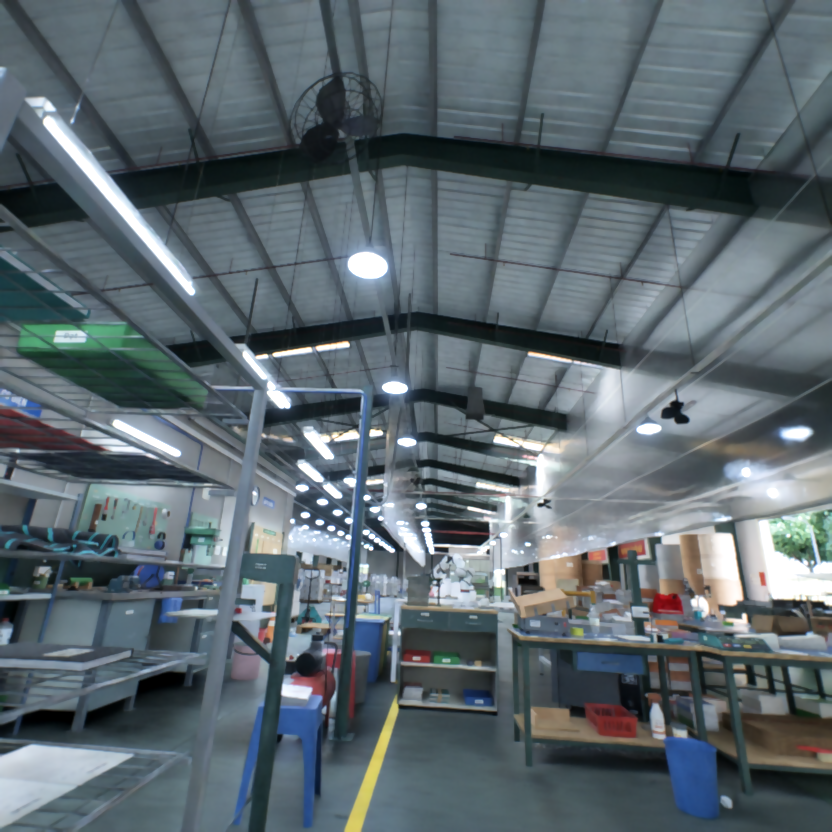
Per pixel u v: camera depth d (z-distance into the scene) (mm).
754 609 10200
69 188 657
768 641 3332
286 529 9834
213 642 1133
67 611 3538
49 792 835
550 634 3474
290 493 9905
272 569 1858
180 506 5799
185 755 1040
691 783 2511
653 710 3215
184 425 5766
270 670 1744
